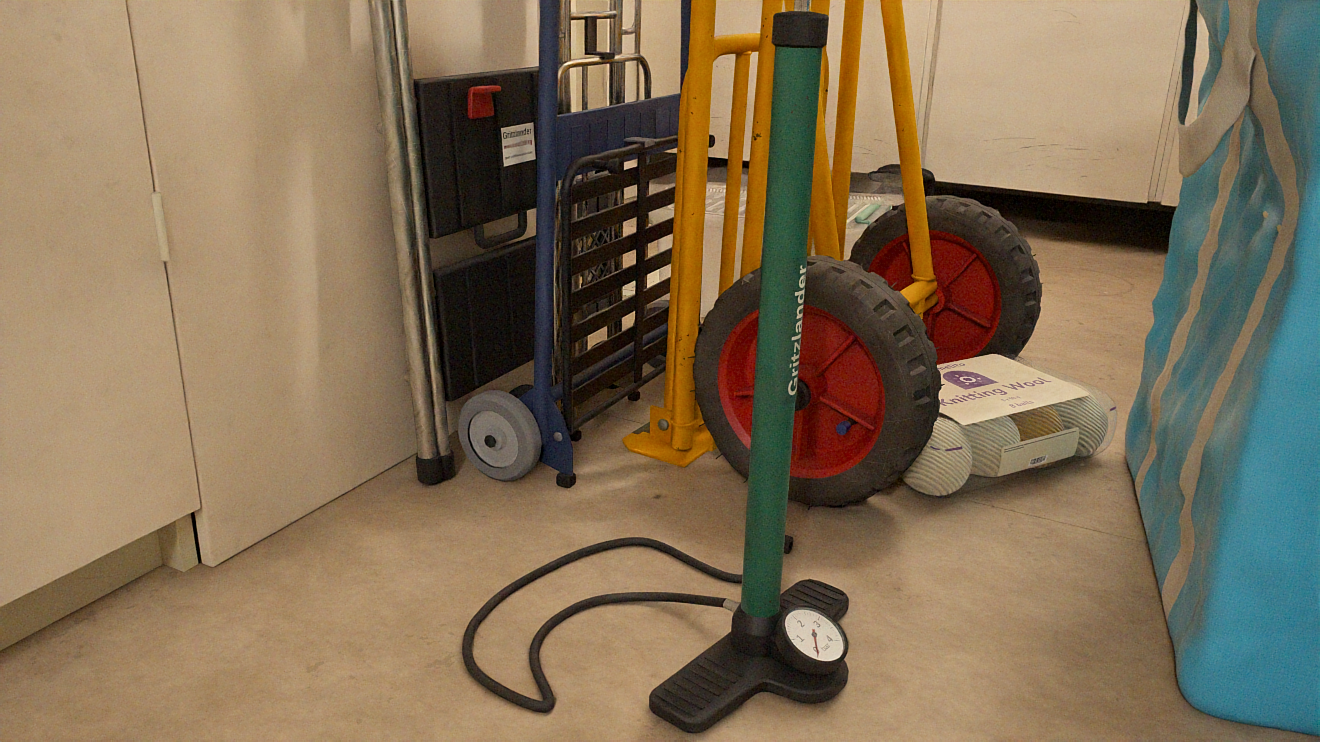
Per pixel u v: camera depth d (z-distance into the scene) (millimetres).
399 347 1227
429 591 1010
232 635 936
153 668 889
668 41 2717
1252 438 785
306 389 1106
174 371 953
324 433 1142
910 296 1374
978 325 1490
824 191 1163
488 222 1237
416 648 924
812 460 1178
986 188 3033
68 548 891
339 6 1047
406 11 1065
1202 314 1072
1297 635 816
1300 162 778
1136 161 2285
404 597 999
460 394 1228
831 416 1161
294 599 992
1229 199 1058
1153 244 2458
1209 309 1052
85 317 865
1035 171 2390
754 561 875
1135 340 1783
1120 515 1189
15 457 834
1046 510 1196
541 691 865
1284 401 763
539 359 1181
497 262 1258
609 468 1271
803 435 1174
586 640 942
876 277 1106
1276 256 867
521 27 1322
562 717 843
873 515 1175
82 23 817
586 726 834
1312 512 787
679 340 1237
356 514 1149
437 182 1141
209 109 934
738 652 904
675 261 1254
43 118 803
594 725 835
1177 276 1201
